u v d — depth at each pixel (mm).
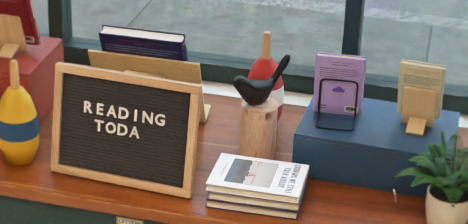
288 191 2528
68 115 2662
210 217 2539
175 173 2611
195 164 2776
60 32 3306
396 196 2656
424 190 2644
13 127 2658
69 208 2645
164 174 2621
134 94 2597
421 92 2659
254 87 2705
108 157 2656
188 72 2849
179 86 2544
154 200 2602
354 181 2693
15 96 2648
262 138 2755
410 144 2644
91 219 2644
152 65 2862
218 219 2532
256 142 2759
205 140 2902
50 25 3303
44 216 2677
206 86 3224
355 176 2685
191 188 2605
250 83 2697
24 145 2688
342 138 2663
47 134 2902
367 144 2637
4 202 2689
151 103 2585
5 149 2697
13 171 2706
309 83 3179
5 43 2948
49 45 3003
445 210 2450
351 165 2674
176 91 2559
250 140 2761
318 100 2761
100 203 2591
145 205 2579
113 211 2593
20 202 2676
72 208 2643
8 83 2844
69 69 2622
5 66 2860
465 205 2448
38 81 2897
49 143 2854
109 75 2593
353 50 3096
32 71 2841
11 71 2634
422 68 2610
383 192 2673
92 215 2637
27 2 2821
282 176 2593
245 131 2761
